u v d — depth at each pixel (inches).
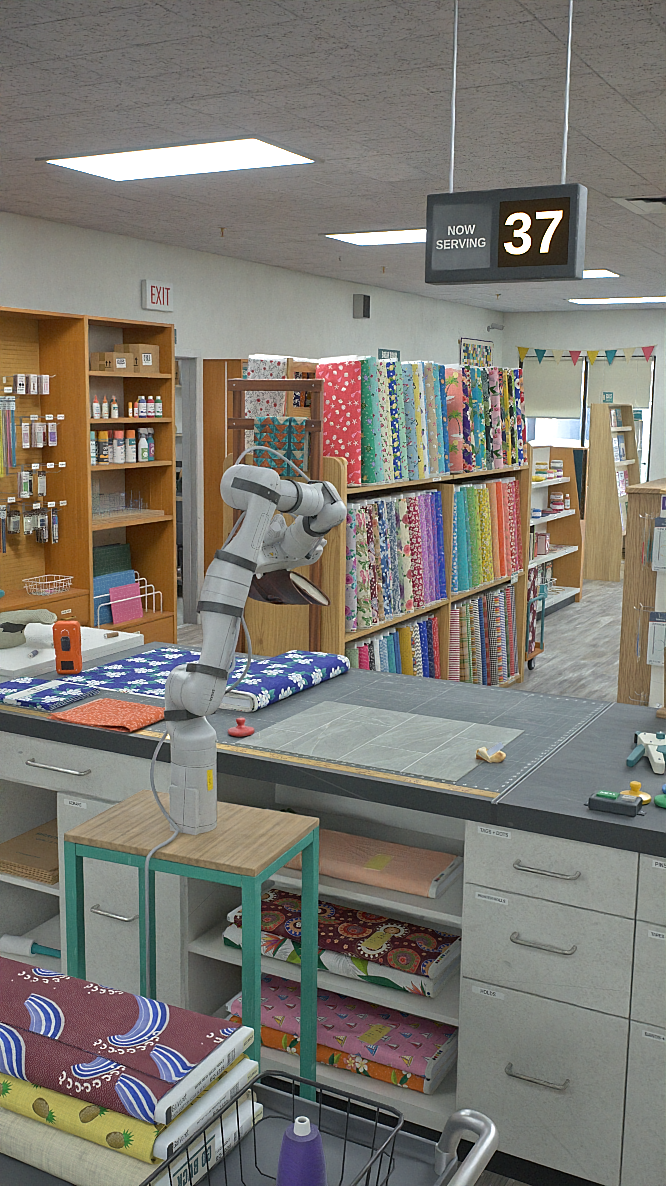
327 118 178.94
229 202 257.39
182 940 117.43
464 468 250.05
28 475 268.21
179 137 193.04
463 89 160.96
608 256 344.82
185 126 185.63
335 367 205.54
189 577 358.48
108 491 305.43
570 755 110.78
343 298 425.26
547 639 344.59
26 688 130.50
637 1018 95.34
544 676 298.31
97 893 121.52
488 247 109.43
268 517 92.53
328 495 103.02
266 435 199.13
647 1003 94.76
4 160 214.36
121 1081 51.23
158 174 224.10
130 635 157.73
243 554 91.17
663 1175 96.15
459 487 251.64
